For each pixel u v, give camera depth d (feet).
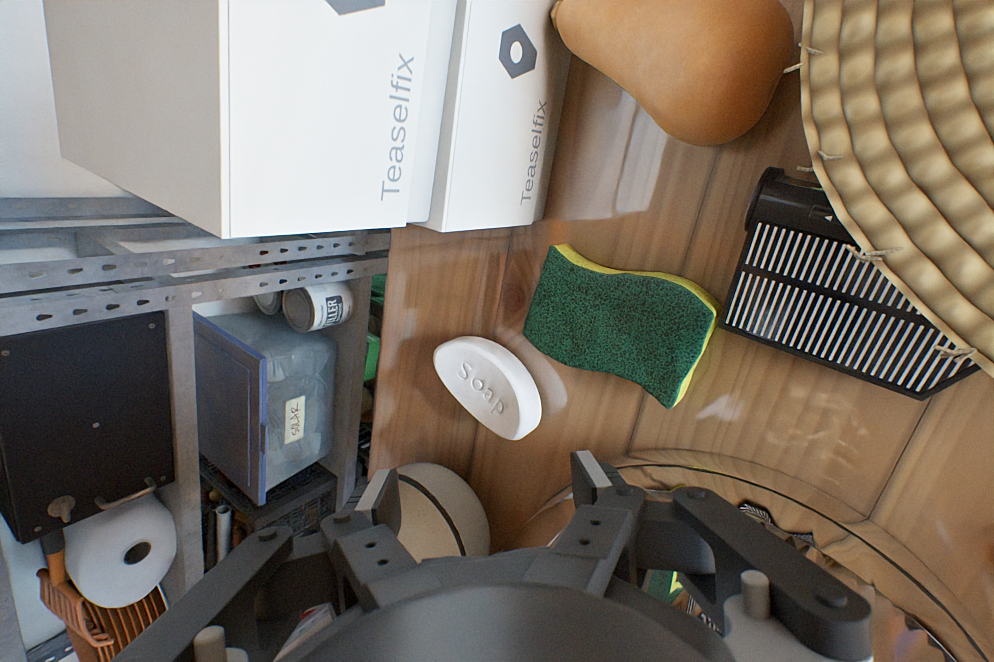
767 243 0.804
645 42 0.754
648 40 0.749
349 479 4.216
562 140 1.070
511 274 1.210
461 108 0.794
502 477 1.352
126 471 2.719
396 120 0.715
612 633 0.182
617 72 0.825
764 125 0.855
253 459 3.564
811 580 0.320
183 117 0.571
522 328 1.222
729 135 0.768
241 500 3.807
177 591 3.354
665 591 0.658
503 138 0.905
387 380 1.549
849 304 0.770
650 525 0.450
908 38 0.526
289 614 0.433
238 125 0.545
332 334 3.884
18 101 2.825
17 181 2.931
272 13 0.533
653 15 0.747
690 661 0.190
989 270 0.515
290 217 0.633
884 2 0.533
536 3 0.864
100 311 2.336
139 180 0.667
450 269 1.318
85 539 2.774
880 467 0.853
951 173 0.521
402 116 0.721
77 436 2.468
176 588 3.354
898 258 0.563
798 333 0.835
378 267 3.669
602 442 1.154
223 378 3.568
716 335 0.965
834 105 0.584
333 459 4.205
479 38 0.779
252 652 0.372
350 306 3.632
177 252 2.522
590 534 0.367
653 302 0.932
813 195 0.750
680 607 0.632
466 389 1.249
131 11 0.593
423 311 1.404
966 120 0.505
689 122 0.758
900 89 0.538
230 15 0.502
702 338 0.898
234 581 0.373
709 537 0.396
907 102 0.536
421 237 1.355
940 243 0.537
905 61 0.531
